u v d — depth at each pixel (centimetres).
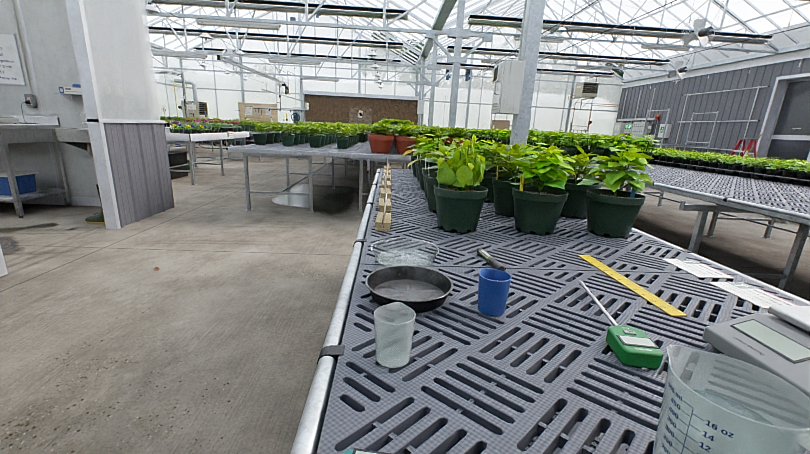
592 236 114.2
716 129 1099.5
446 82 1512.9
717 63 1094.6
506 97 272.0
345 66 1478.5
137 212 374.0
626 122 1520.4
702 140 1145.5
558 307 66.1
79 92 383.3
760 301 72.3
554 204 107.8
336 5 817.2
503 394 43.4
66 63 387.1
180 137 557.8
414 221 121.8
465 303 65.6
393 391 43.8
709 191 232.4
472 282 74.9
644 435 38.4
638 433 38.6
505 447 36.1
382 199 140.9
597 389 45.5
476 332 56.4
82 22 299.9
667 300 72.5
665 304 68.7
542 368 48.5
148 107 393.0
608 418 40.5
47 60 385.5
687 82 1213.6
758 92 976.9
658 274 84.6
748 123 992.2
